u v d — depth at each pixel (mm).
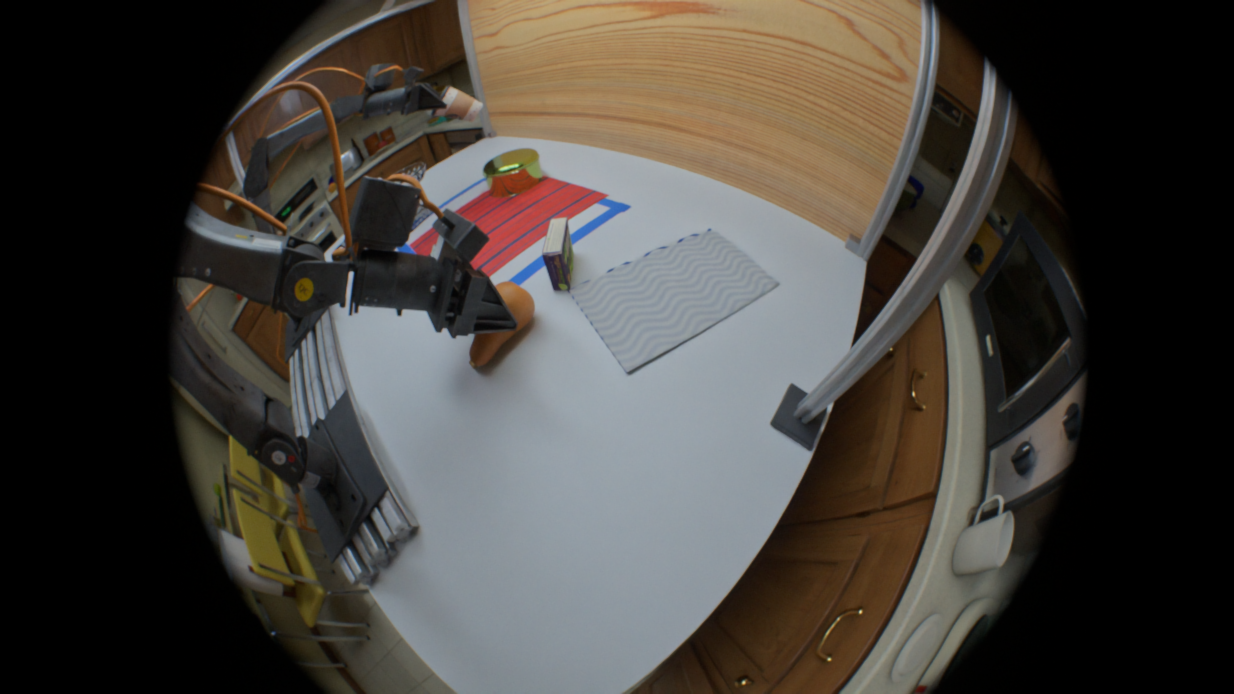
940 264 104
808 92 330
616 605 221
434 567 229
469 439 321
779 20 232
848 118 315
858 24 137
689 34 357
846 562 348
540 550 254
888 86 203
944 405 315
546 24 454
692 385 352
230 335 564
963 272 425
